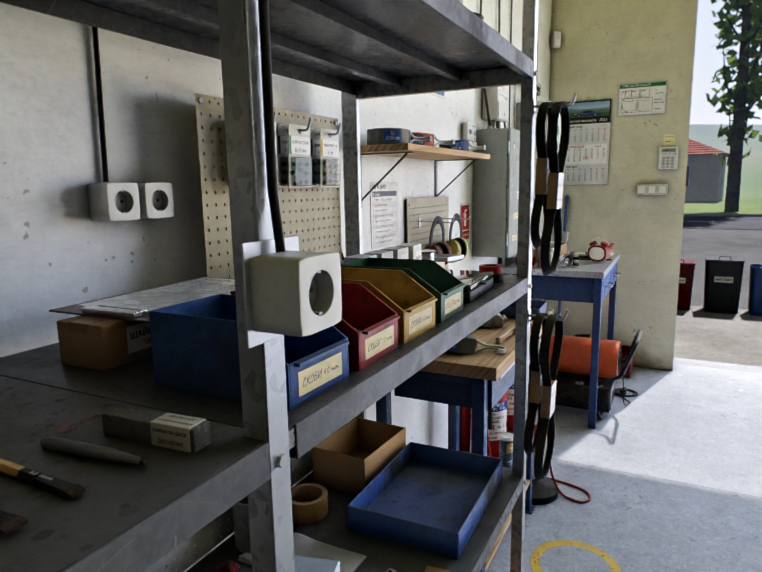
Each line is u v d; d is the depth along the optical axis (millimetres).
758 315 5962
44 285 950
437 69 1306
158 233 1152
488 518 1340
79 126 988
